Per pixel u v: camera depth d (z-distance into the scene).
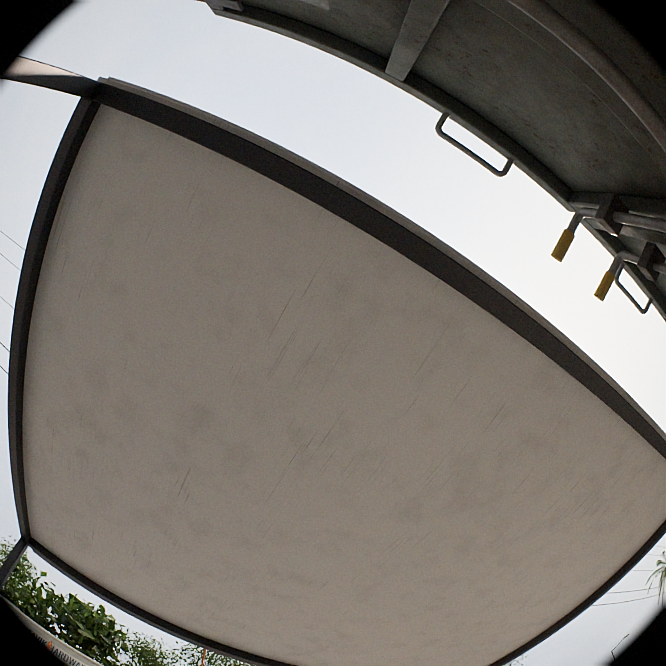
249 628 0.838
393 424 0.598
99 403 0.597
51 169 0.432
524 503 0.665
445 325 0.546
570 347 0.555
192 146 0.463
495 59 0.340
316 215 0.498
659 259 0.424
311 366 0.567
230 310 0.541
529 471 0.637
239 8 0.433
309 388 0.579
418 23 0.312
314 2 0.396
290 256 0.516
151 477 0.647
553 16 0.147
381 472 0.630
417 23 0.313
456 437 0.607
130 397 0.590
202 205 0.492
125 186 0.478
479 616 0.824
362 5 0.359
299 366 0.567
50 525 0.741
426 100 0.552
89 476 0.659
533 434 0.609
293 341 0.555
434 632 0.846
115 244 0.507
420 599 0.772
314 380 0.574
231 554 0.713
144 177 0.475
